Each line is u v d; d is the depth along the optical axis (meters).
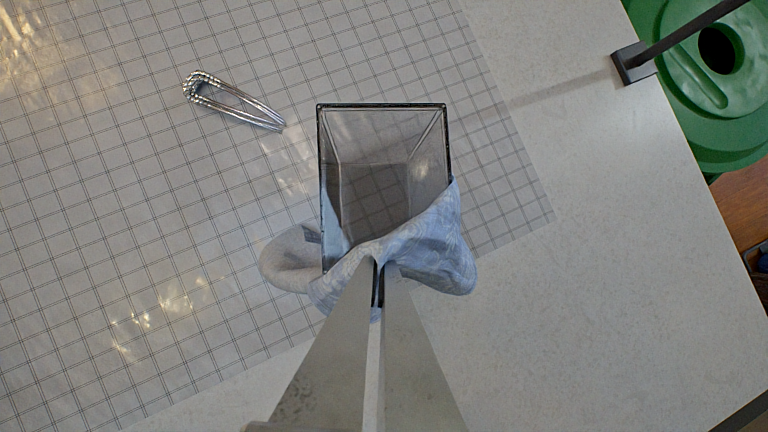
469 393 0.360
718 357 0.408
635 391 0.388
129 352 0.316
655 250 0.410
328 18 0.377
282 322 0.339
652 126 0.427
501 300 0.375
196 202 0.338
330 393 0.071
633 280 0.401
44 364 0.305
